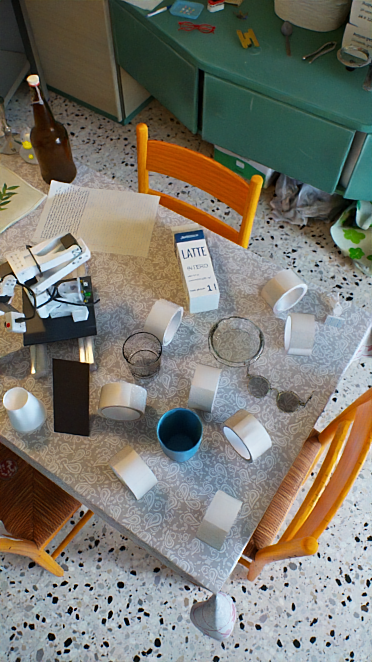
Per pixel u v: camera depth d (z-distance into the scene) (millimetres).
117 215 1333
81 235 1299
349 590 1589
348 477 949
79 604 1566
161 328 1072
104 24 2214
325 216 2307
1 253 1269
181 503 974
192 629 1535
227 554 928
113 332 1159
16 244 1284
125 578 1602
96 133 2624
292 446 1029
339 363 1122
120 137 2611
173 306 1092
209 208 2374
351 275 2188
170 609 1561
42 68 2677
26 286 963
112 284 1225
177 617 1550
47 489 1293
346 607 1566
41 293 1035
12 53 2520
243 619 1549
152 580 1600
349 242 2189
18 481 1301
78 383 987
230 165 2461
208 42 1855
